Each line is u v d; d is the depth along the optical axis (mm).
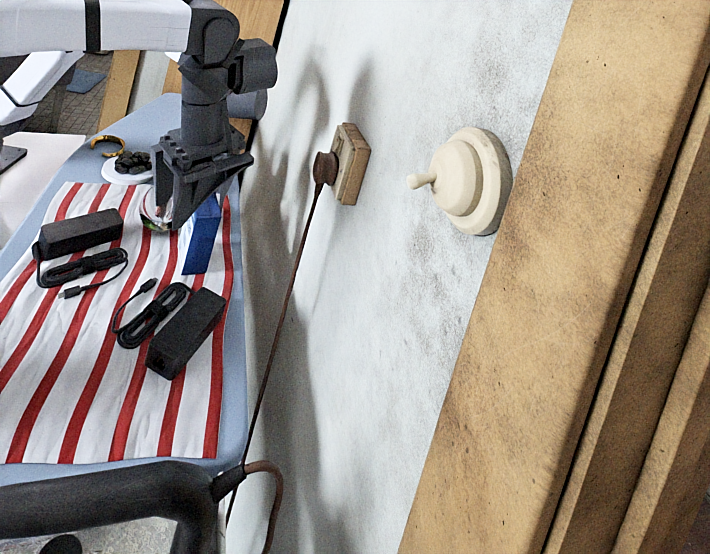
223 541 397
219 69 543
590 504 244
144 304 597
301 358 642
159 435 457
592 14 280
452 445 306
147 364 517
